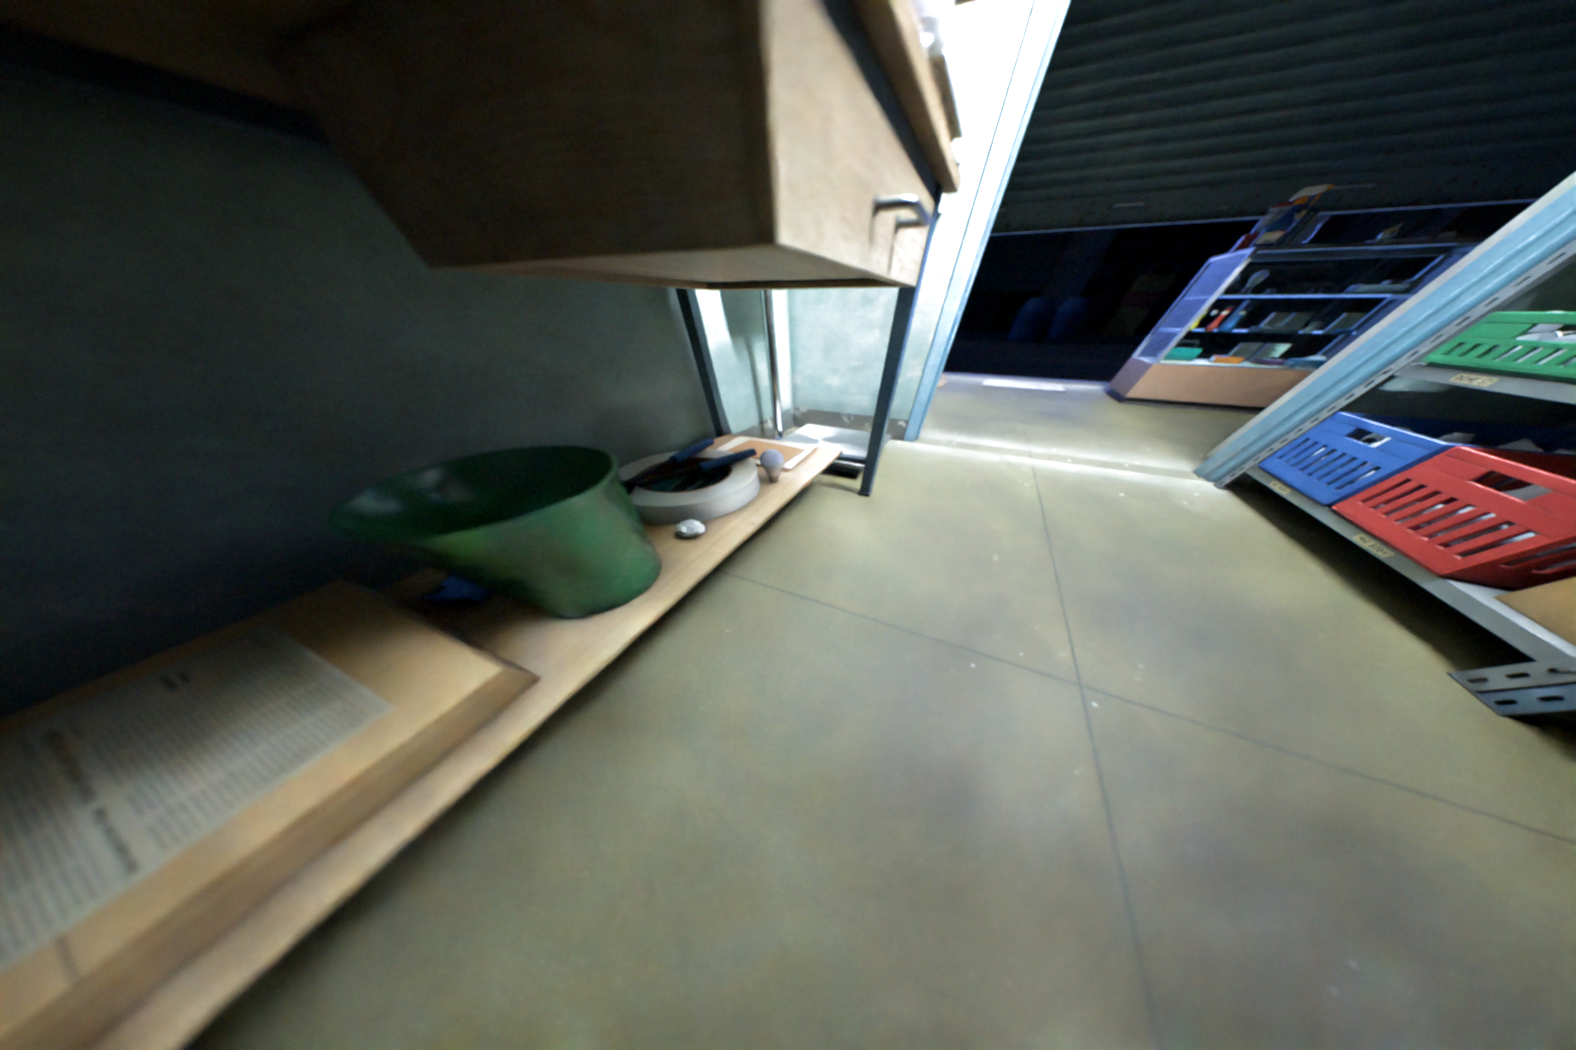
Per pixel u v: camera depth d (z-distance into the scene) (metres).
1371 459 0.710
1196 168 1.775
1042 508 0.943
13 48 0.210
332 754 0.244
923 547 0.784
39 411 0.272
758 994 0.270
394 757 0.252
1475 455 0.576
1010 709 0.465
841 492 1.019
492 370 0.518
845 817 0.365
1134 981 0.276
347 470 0.428
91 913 0.180
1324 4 1.377
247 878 0.204
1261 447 0.972
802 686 0.492
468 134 0.223
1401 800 0.380
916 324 1.065
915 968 0.281
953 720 0.452
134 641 0.345
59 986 0.160
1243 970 0.281
